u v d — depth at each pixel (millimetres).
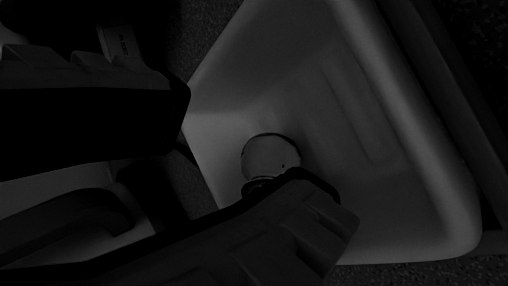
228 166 169
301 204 65
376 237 100
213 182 168
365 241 103
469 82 95
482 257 127
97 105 77
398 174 114
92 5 196
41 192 495
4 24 202
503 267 123
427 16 89
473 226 76
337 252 56
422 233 87
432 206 89
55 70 74
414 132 78
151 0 255
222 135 171
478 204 82
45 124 70
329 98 128
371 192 120
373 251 99
